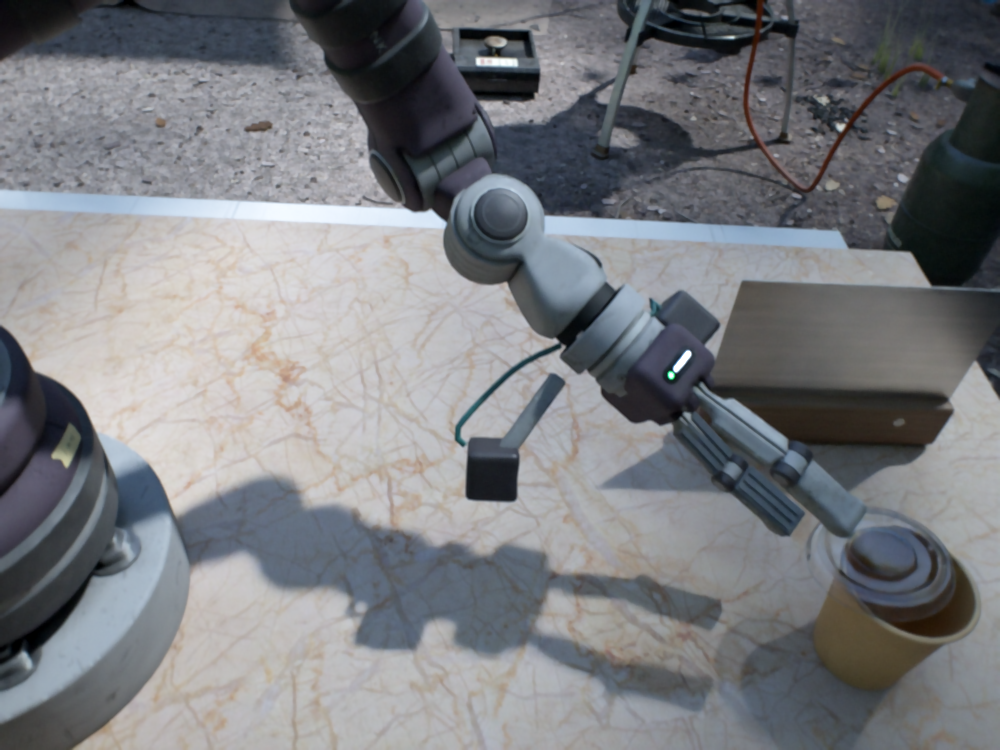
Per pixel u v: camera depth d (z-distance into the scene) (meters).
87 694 0.342
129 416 0.495
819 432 0.498
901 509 0.475
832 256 0.658
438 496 0.464
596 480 0.479
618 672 0.394
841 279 0.636
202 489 0.459
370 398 0.517
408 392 0.522
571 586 0.427
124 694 0.364
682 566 0.439
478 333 0.567
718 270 0.635
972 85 1.720
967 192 1.730
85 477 0.330
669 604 0.422
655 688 0.389
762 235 0.679
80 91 2.476
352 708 0.375
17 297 0.568
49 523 0.312
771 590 0.432
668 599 0.425
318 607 0.411
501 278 0.372
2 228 0.625
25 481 0.308
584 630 0.409
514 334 0.568
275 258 0.616
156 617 0.369
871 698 0.391
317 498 0.459
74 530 0.325
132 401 0.504
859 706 0.388
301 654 0.392
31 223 0.632
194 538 0.436
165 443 0.481
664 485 0.479
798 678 0.397
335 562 0.430
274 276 0.600
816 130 2.540
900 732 0.380
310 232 0.642
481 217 0.344
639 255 0.644
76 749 0.355
